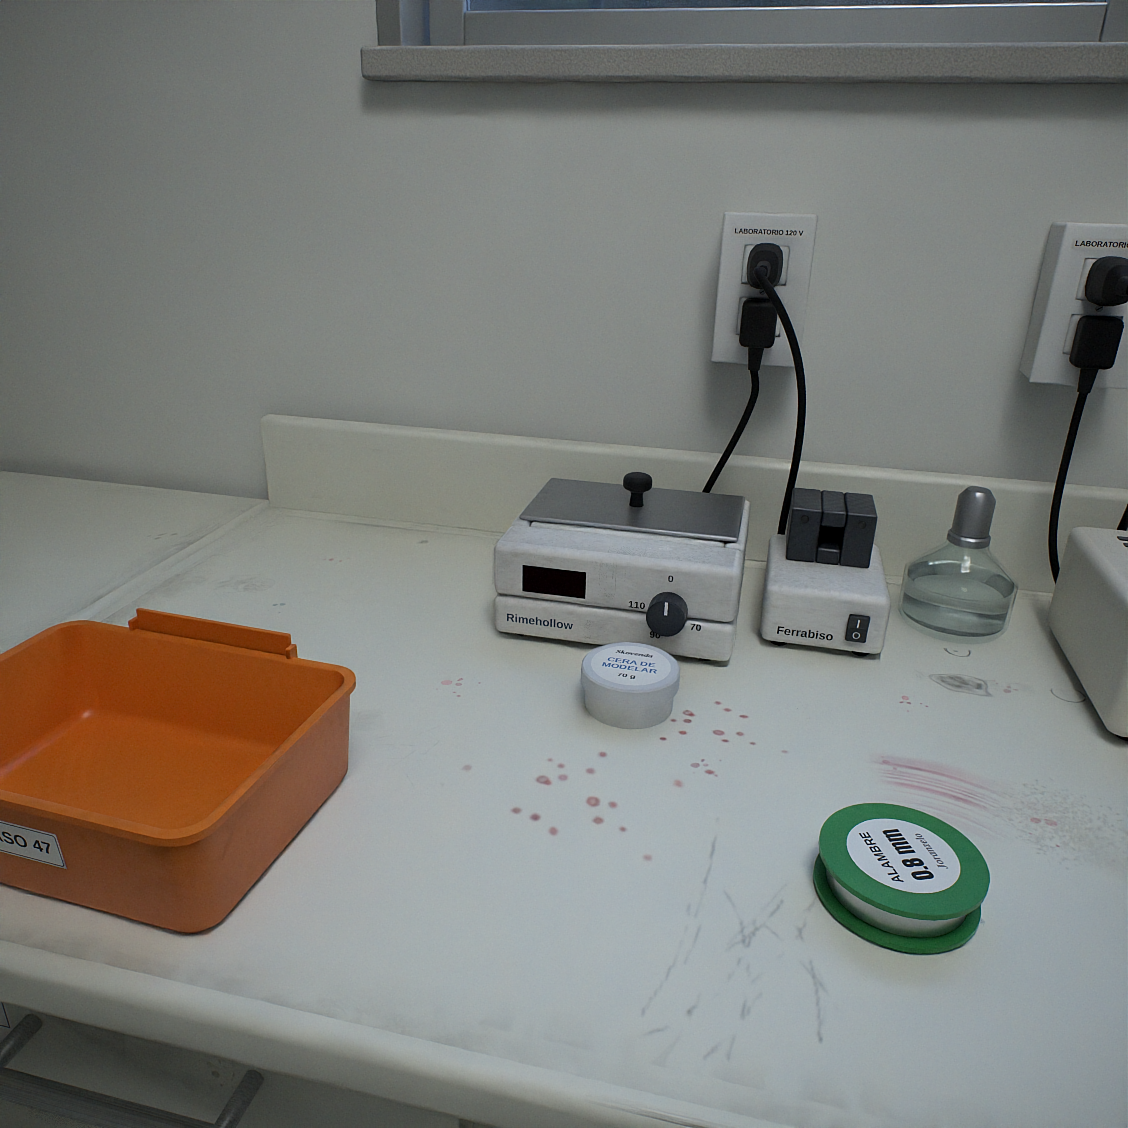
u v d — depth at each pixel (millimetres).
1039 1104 331
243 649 504
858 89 676
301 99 774
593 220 755
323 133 780
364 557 785
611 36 747
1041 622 699
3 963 382
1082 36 674
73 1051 453
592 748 531
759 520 784
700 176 724
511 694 584
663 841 458
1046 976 385
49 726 520
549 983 376
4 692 490
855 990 376
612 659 570
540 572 621
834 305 737
